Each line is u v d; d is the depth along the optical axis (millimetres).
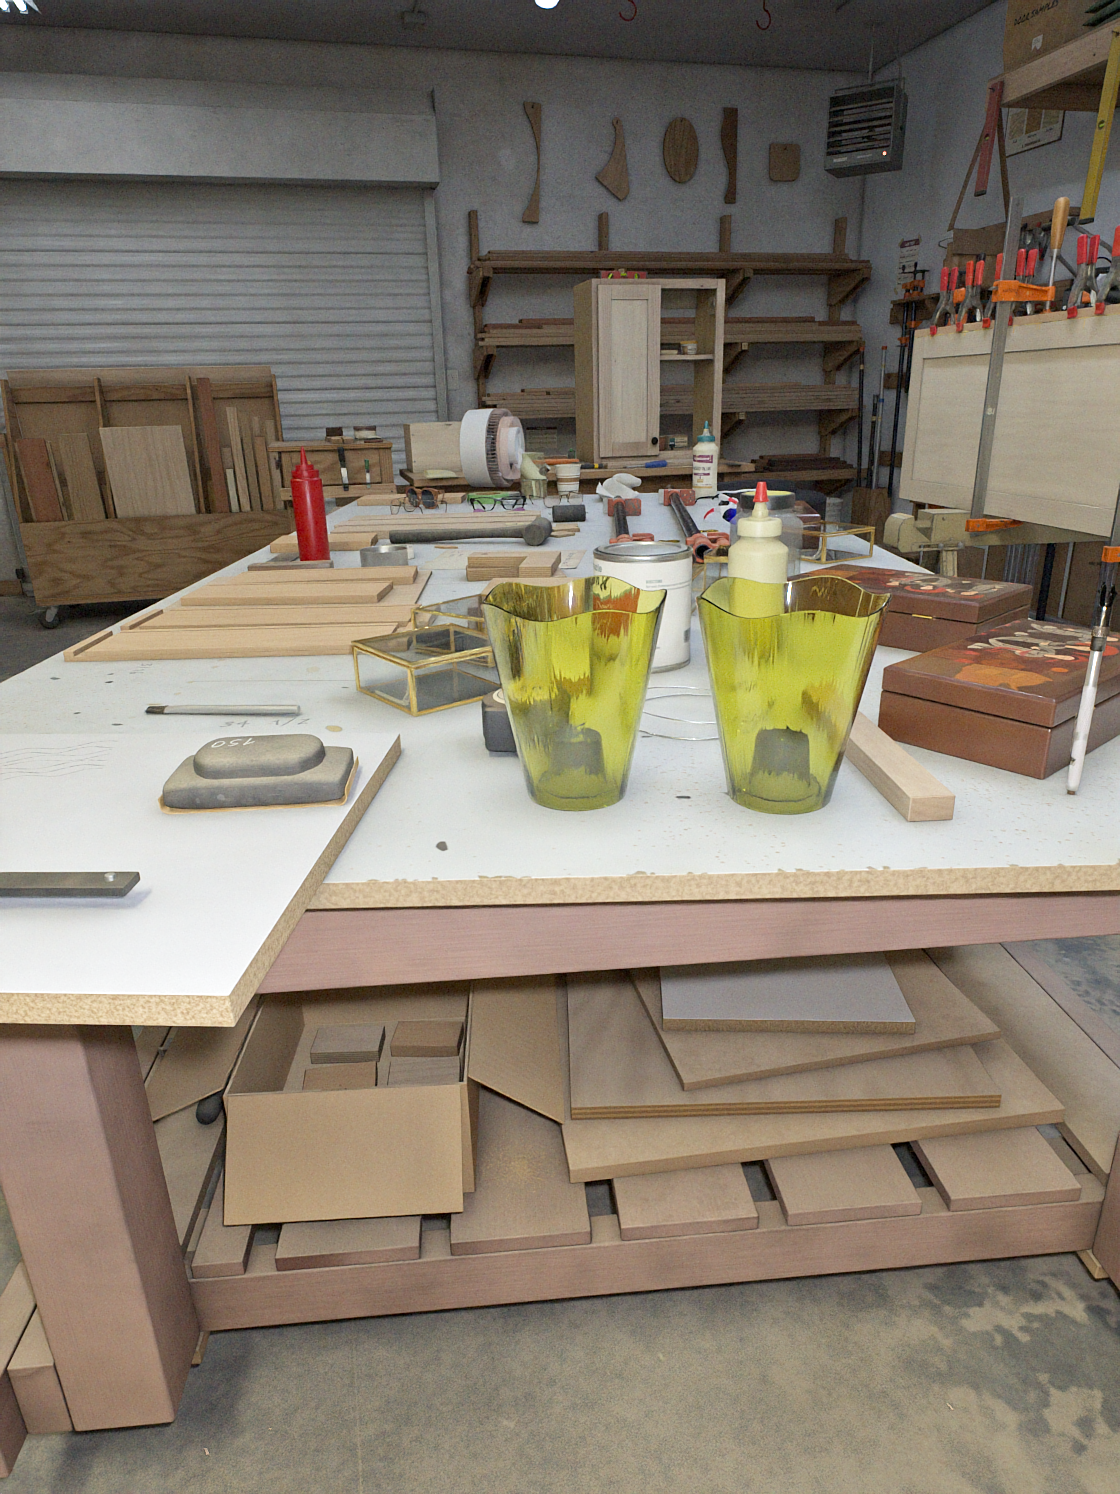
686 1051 1118
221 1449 991
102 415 4578
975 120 5004
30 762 753
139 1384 841
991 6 4806
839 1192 979
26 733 880
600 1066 1115
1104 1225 981
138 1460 982
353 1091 934
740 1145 1018
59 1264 786
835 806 681
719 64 5581
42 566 4584
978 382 2464
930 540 2538
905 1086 1070
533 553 1571
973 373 2482
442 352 5665
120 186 5052
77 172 4763
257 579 1516
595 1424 1005
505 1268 950
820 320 6241
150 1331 821
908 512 5948
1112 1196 965
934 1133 1044
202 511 4688
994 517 2531
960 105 5101
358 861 619
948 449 2620
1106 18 3527
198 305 5316
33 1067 717
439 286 5540
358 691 981
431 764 780
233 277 5312
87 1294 800
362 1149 922
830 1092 1064
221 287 5317
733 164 5765
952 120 5174
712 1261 970
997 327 2202
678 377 6139
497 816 680
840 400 6053
